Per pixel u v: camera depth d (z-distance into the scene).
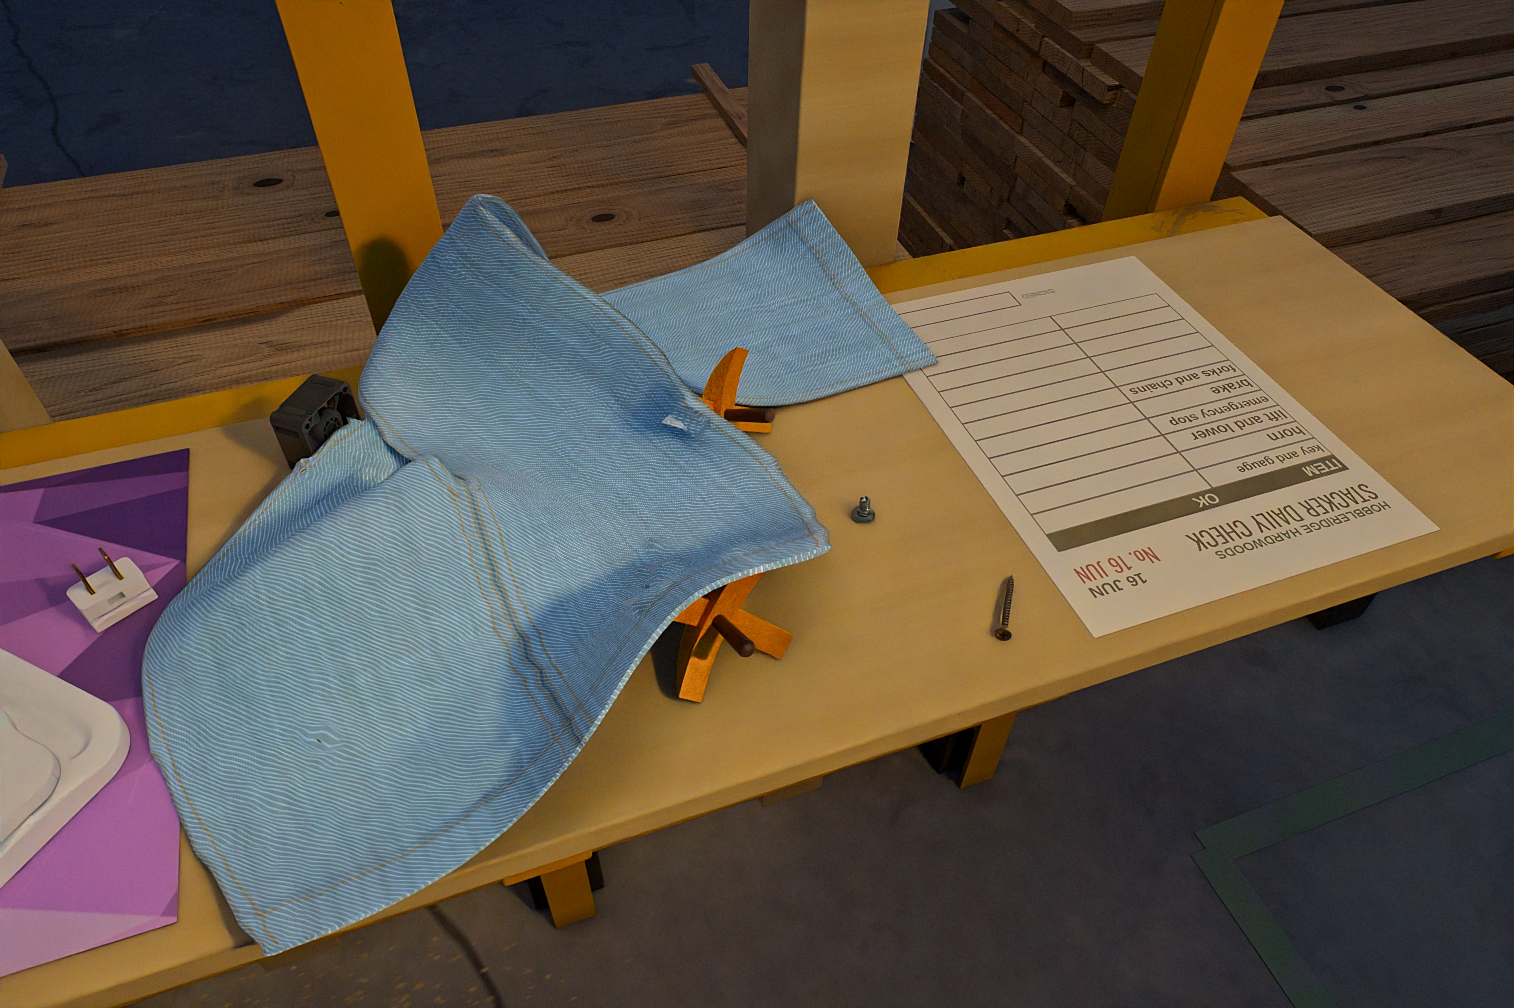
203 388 1.150
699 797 0.426
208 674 0.436
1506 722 1.521
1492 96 1.458
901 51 0.612
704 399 0.536
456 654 0.462
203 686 0.436
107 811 0.412
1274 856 1.366
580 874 1.198
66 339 1.207
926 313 0.667
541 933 1.272
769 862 1.344
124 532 0.516
